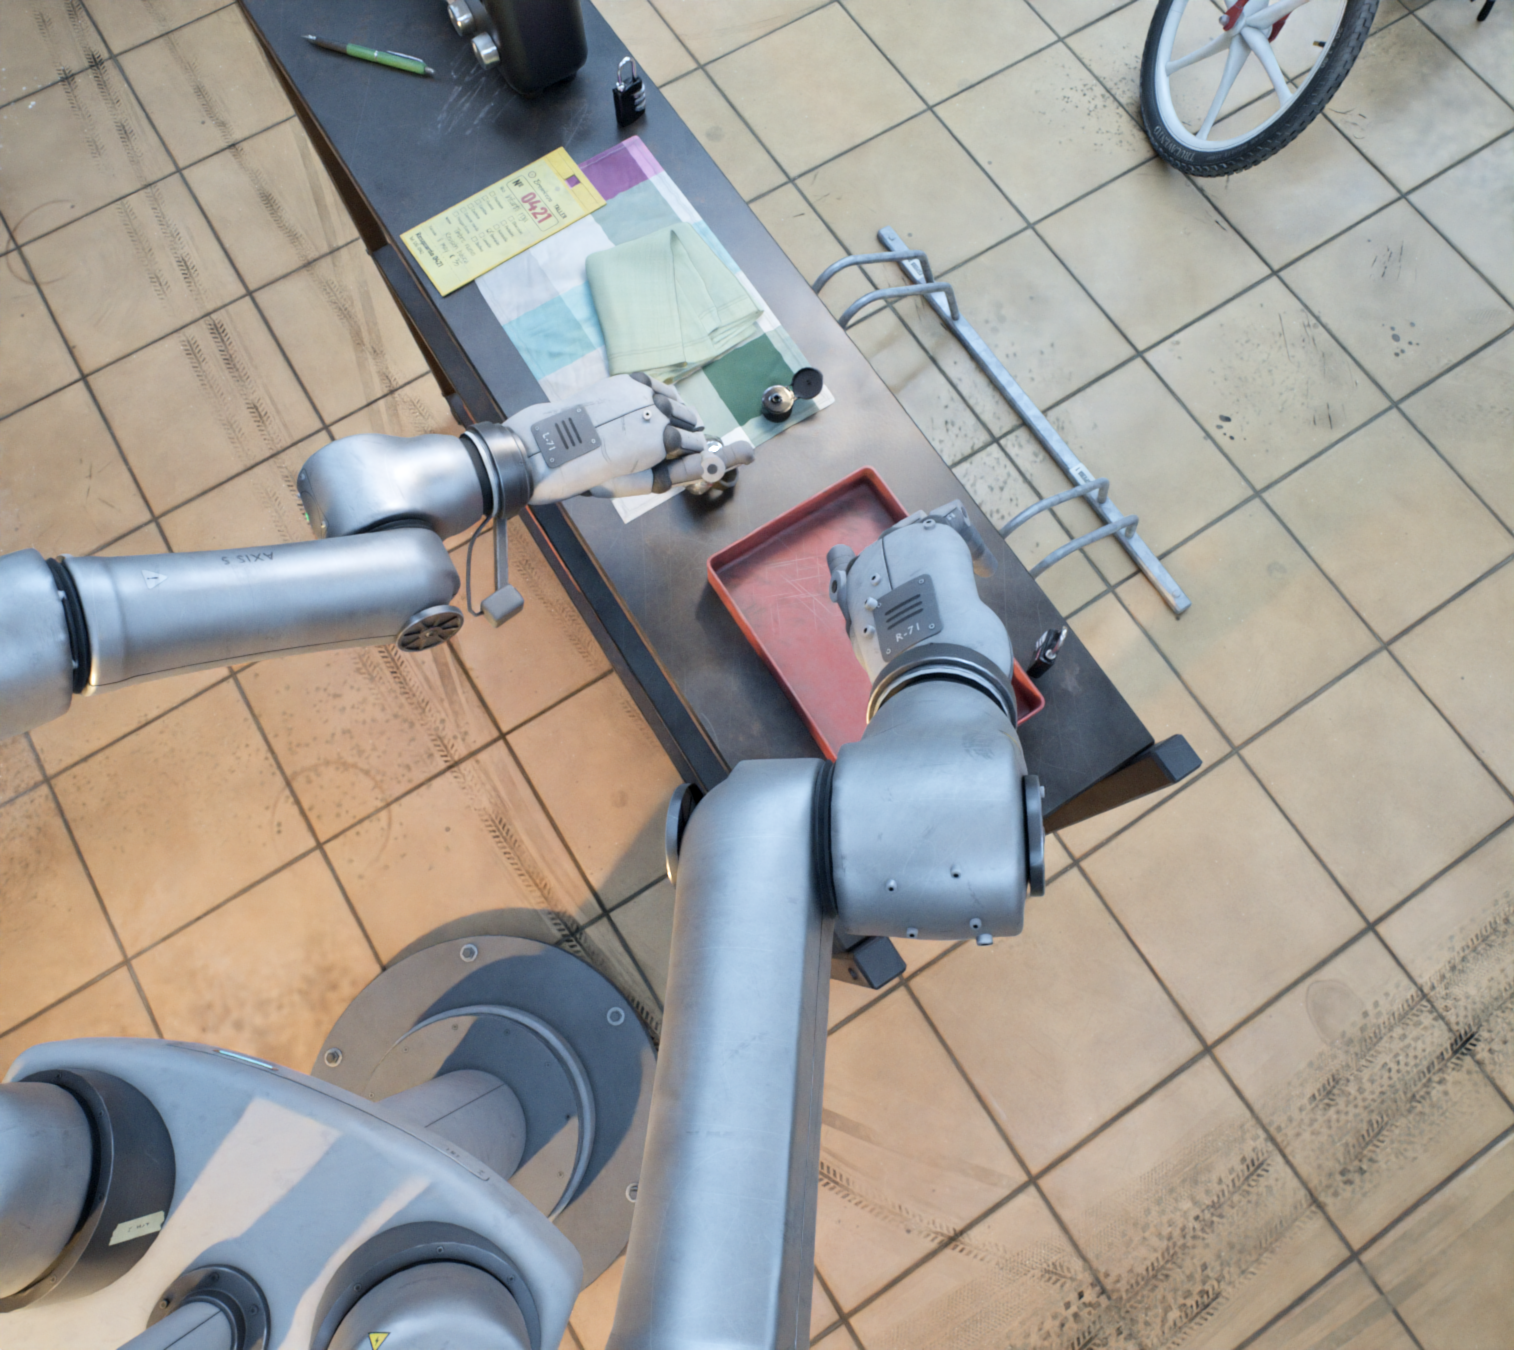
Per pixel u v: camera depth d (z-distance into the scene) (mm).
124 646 494
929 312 1928
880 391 886
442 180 948
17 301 1932
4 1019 1565
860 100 2071
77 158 2027
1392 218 1993
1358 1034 1563
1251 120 2060
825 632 819
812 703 802
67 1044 799
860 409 881
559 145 960
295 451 1843
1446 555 1790
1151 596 1767
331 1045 1510
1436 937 1604
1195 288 1946
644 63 2097
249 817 1655
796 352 895
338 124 967
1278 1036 1562
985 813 346
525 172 947
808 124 2053
